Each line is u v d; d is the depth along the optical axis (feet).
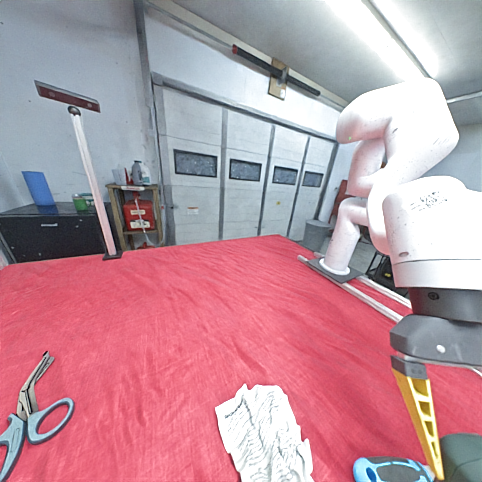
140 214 5.238
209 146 6.511
